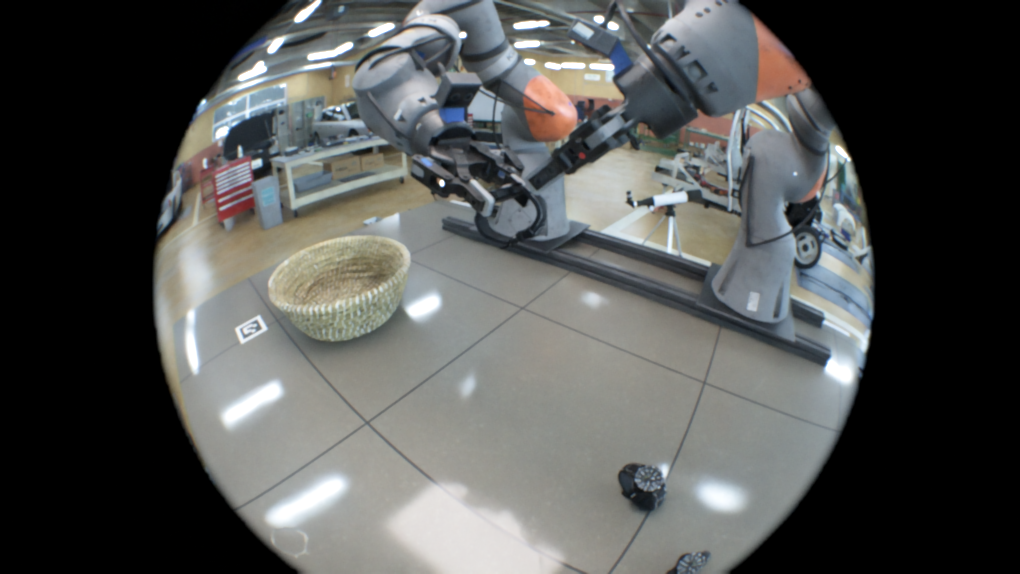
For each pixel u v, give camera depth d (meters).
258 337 0.667
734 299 0.721
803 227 2.553
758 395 0.544
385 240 0.849
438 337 0.713
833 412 0.433
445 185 0.350
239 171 3.358
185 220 4.352
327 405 0.530
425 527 0.363
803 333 0.700
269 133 6.228
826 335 0.679
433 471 0.445
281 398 0.525
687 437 0.486
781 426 0.463
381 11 7.128
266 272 0.942
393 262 0.839
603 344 0.702
